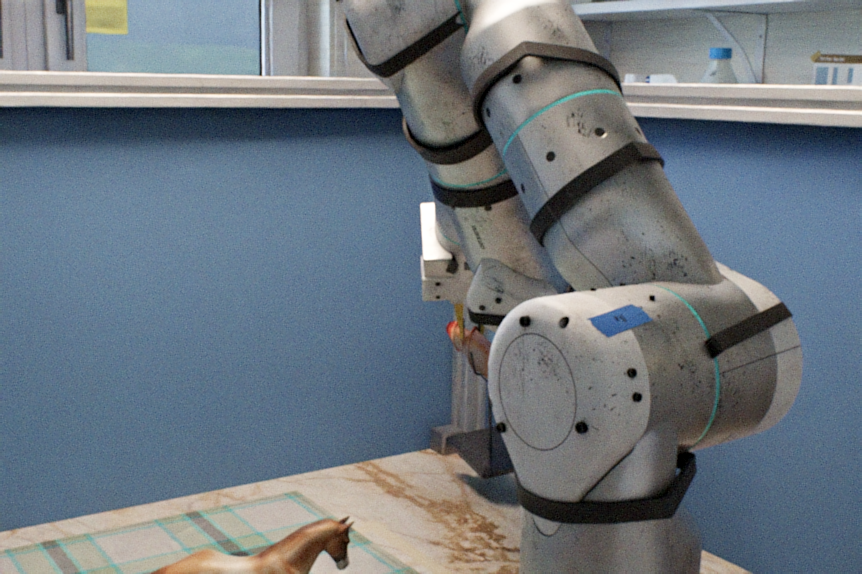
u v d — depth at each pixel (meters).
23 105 1.308
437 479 1.634
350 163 1.607
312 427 1.643
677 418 0.709
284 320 1.589
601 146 0.808
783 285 1.262
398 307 1.692
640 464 0.700
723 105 1.273
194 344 1.519
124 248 1.444
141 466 1.505
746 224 1.299
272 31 2.568
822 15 2.286
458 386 1.761
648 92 1.357
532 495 0.728
